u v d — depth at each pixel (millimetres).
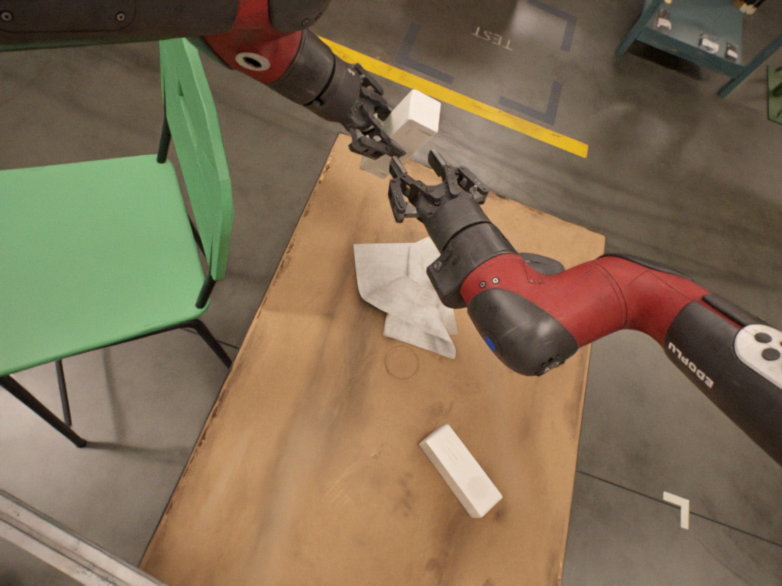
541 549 898
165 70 886
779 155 2551
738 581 1688
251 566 799
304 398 913
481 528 891
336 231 1058
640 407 1859
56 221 1007
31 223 995
